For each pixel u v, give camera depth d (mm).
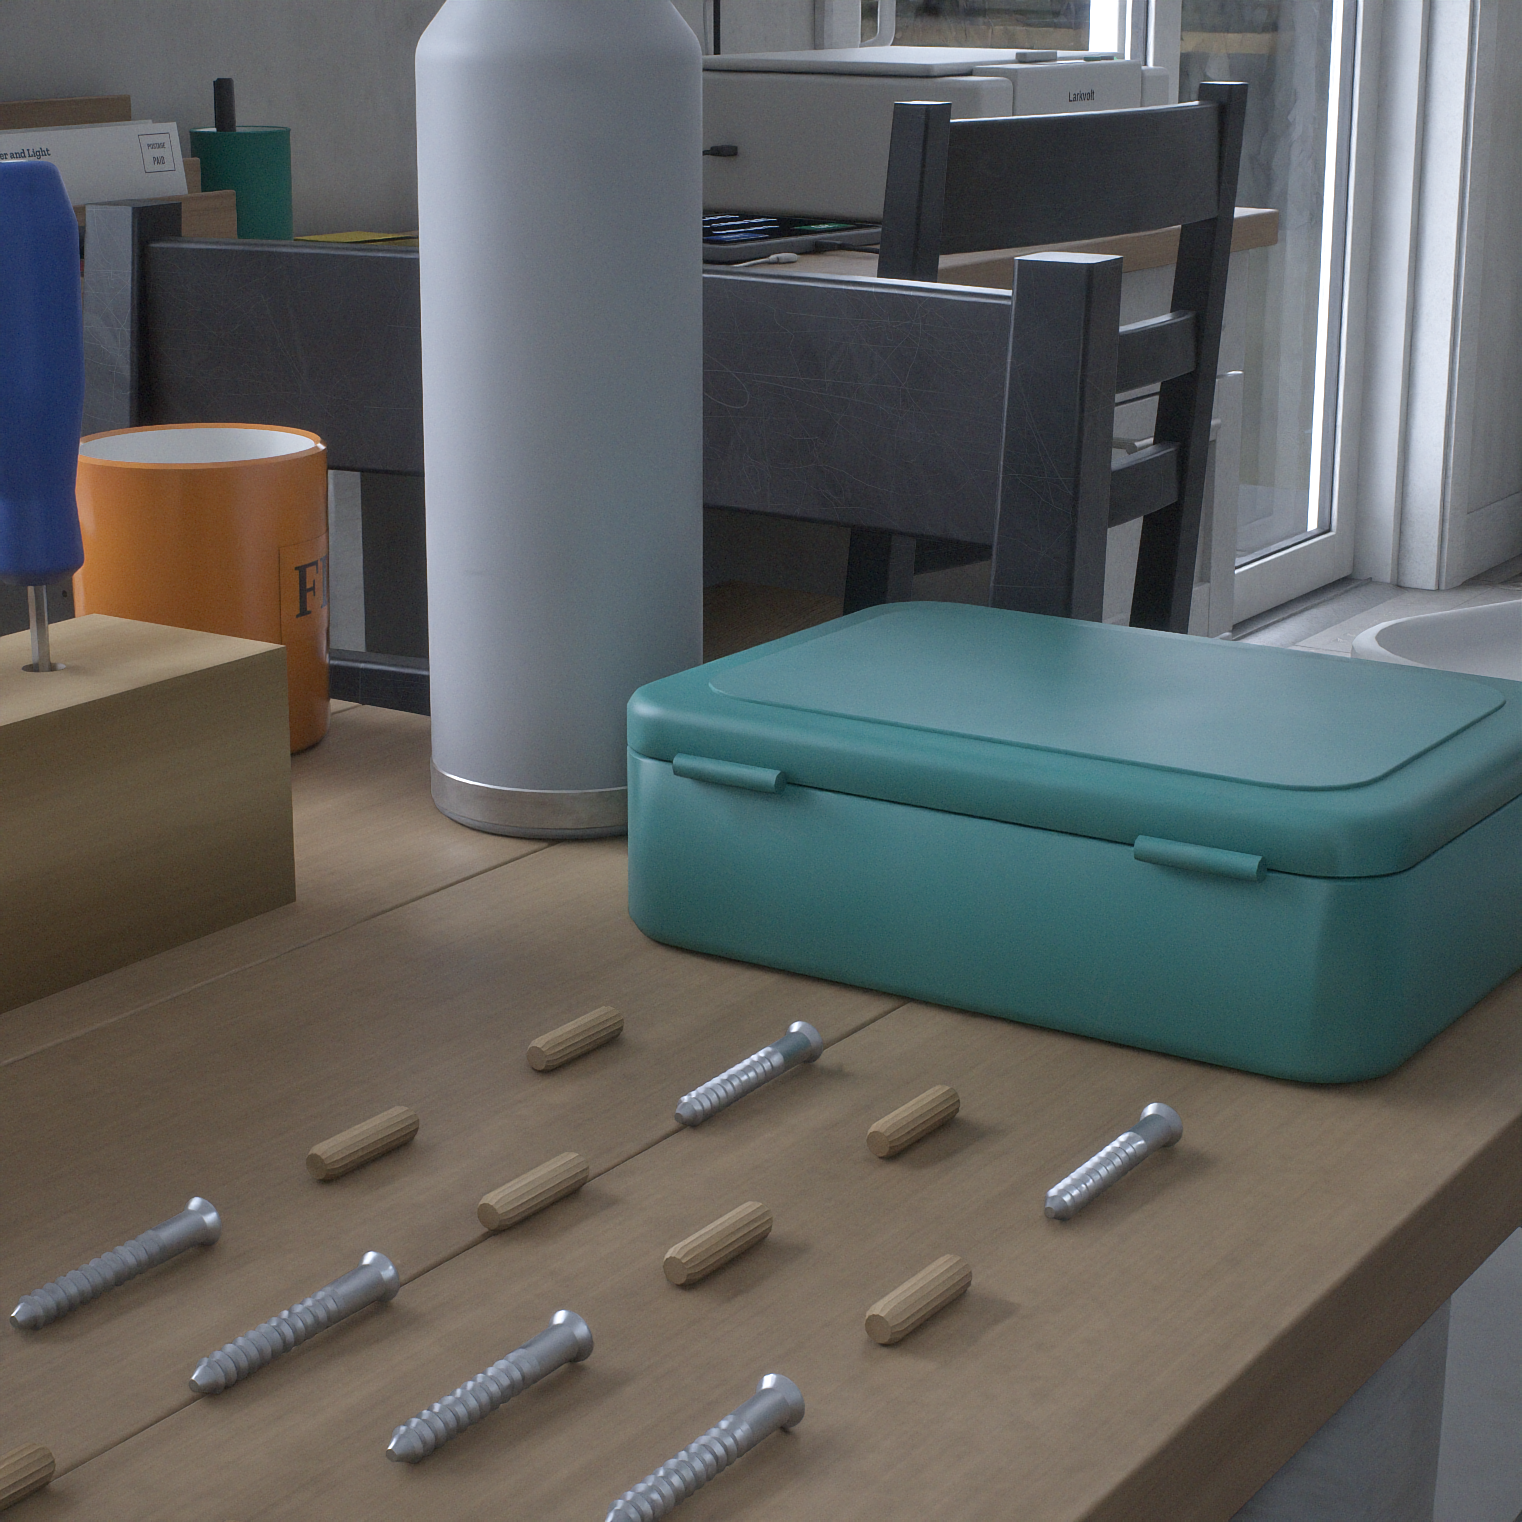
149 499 898
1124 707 738
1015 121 1954
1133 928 683
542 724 842
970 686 759
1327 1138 643
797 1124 650
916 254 1908
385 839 855
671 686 762
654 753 748
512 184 804
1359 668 779
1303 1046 666
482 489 830
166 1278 573
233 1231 595
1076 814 684
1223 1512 541
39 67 2166
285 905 796
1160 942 680
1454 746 708
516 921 784
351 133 2461
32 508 738
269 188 2244
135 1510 488
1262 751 699
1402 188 4638
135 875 746
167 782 751
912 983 720
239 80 2341
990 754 700
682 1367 539
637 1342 548
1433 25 4582
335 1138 621
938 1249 588
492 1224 593
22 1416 519
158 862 752
